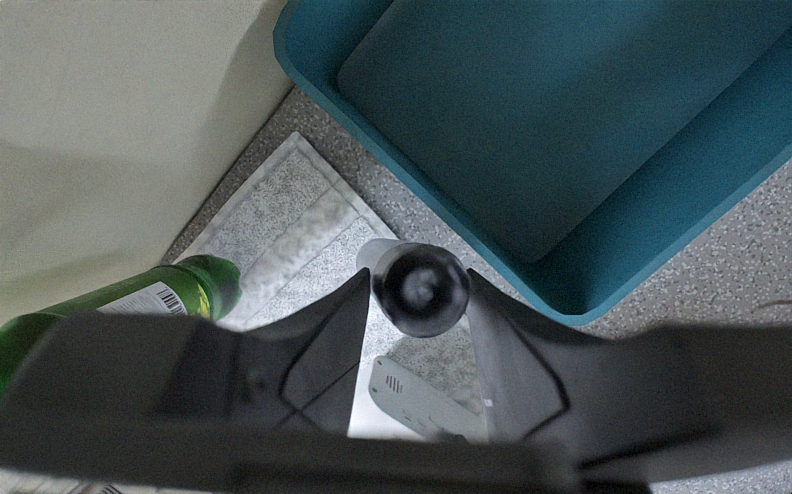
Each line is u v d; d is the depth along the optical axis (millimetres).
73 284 234
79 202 182
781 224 261
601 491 64
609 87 251
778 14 232
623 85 250
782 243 263
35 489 619
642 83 249
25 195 152
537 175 268
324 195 286
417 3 252
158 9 138
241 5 171
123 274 282
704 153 213
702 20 237
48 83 125
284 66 187
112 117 159
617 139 257
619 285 194
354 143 279
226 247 304
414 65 261
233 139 266
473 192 275
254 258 303
